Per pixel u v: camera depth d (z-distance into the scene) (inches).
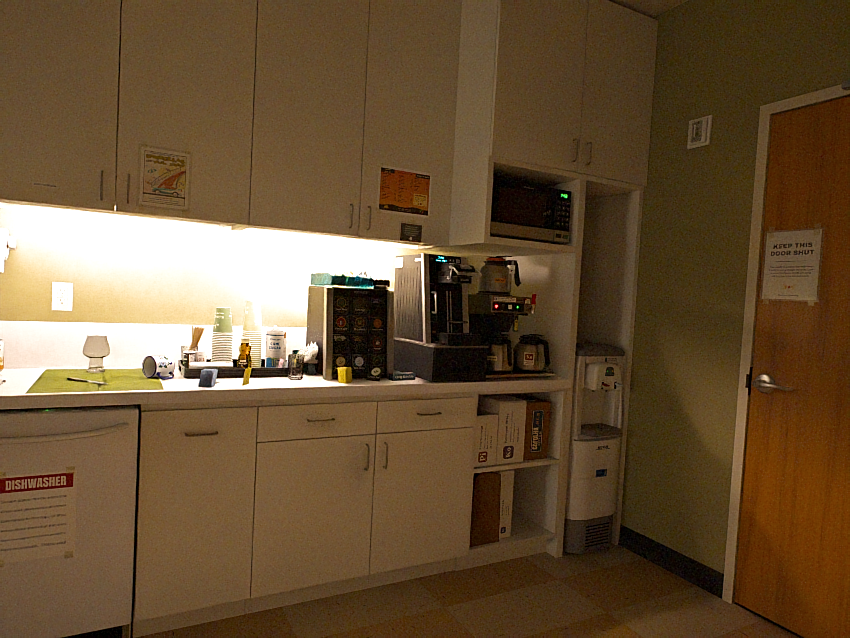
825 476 87.07
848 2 86.04
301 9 94.90
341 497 90.43
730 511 99.72
